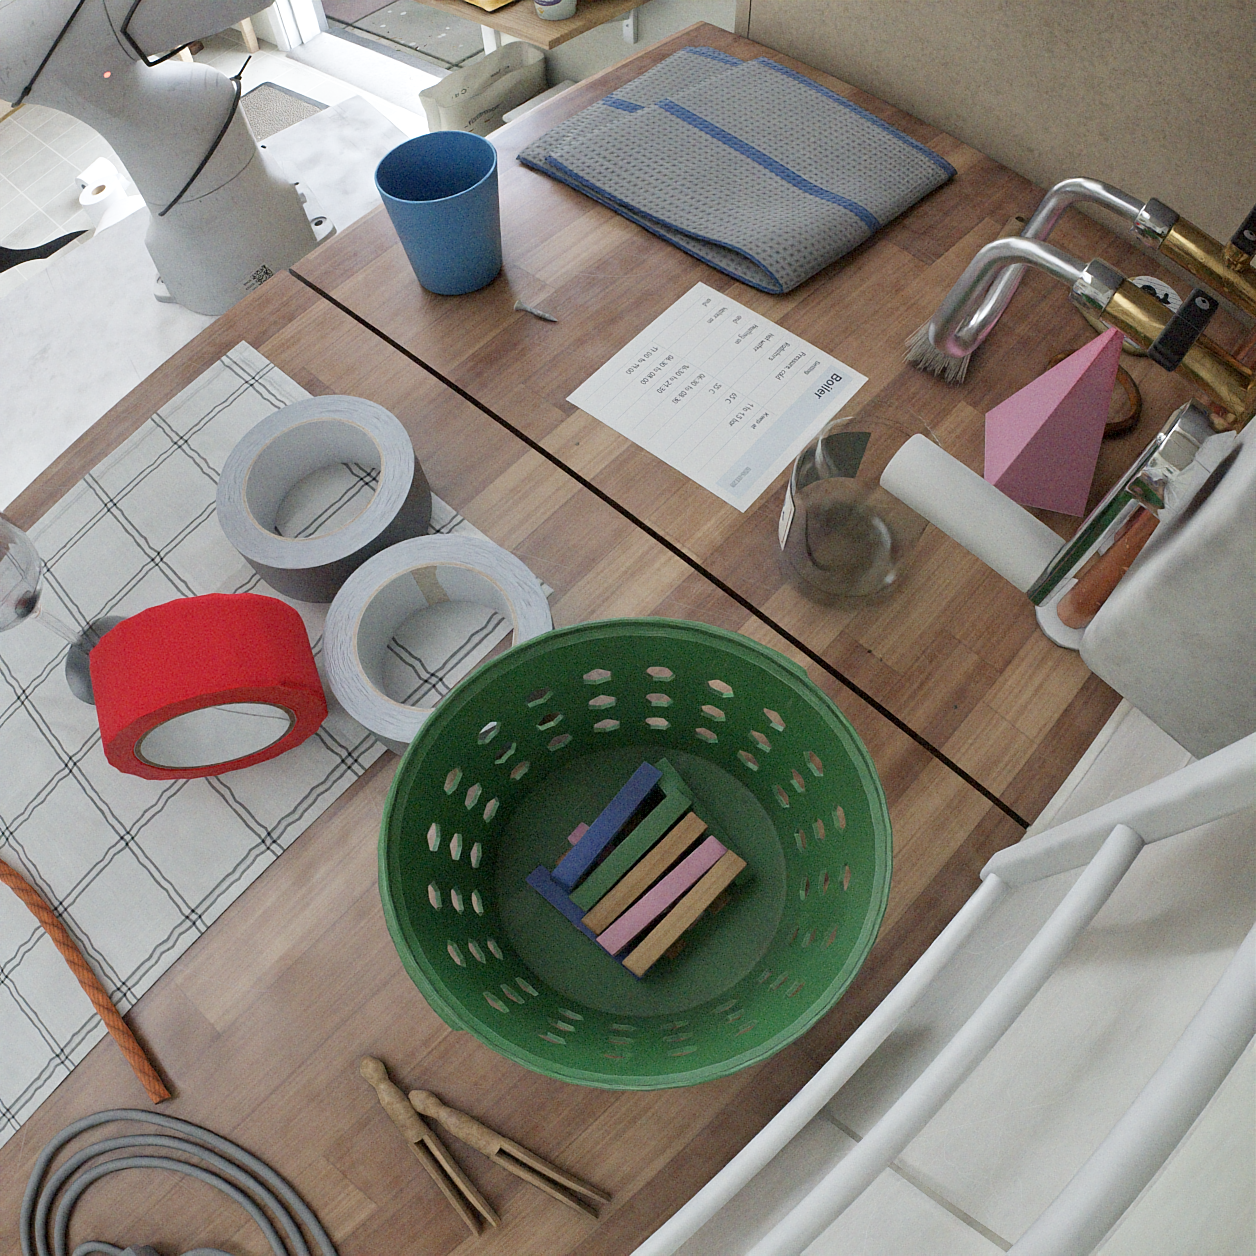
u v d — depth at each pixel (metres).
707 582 0.527
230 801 0.483
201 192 0.663
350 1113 0.427
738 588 0.526
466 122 1.521
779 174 0.623
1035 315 0.598
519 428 0.563
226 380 0.582
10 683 0.508
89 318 0.802
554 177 0.640
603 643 0.400
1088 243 0.627
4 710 0.501
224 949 0.456
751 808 0.480
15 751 0.492
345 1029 0.443
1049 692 0.503
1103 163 0.589
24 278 1.829
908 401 0.570
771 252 0.580
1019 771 0.488
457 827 0.422
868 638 0.515
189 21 0.507
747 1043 0.348
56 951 0.450
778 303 0.598
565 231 0.623
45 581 0.532
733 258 0.604
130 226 0.848
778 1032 0.341
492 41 1.583
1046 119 0.593
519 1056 0.335
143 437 0.568
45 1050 0.430
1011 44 0.555
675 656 0.409
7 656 0.514
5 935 0.452
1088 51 0.515
